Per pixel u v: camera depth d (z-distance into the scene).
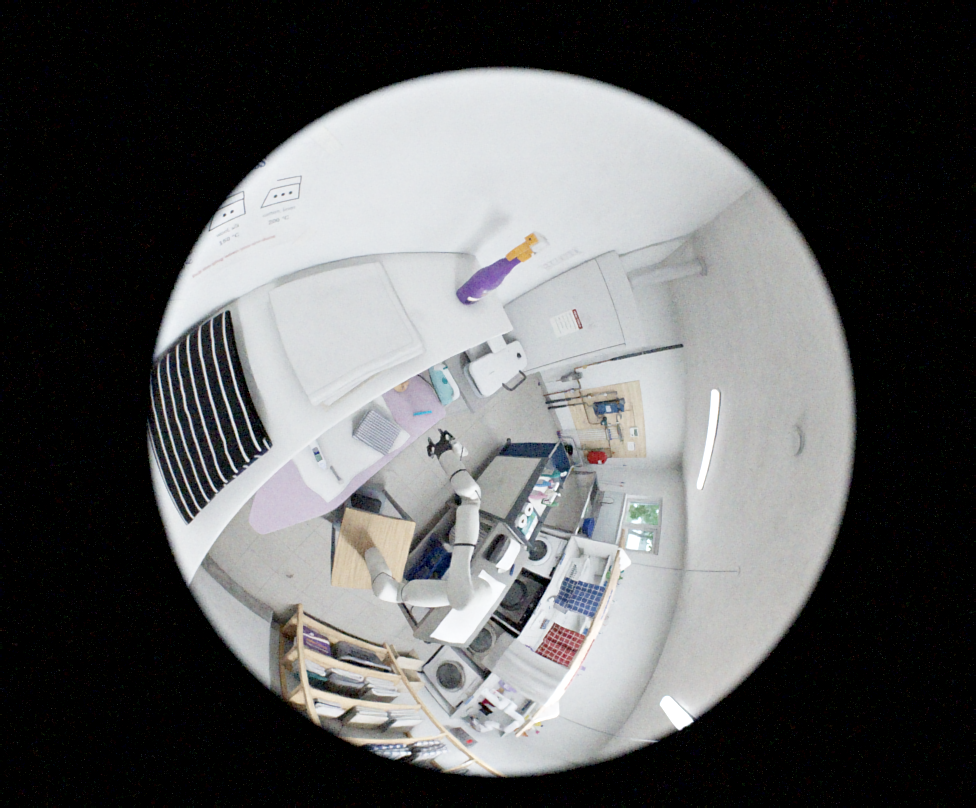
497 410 2.595
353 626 0.849
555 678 0.348
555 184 0.193
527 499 1.462
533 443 2.194
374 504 1.164
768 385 0.318
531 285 1.031
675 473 2.651
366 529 0.676
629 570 1.859
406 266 0.272
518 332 1.406
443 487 1.885
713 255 0.397
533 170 0.149
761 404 0.390
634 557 1.976
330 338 0.176
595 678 0.785
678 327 1.664
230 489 0.073
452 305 0.353
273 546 0.620
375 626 1.001
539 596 1.731
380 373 0.247
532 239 0.206
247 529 0.482
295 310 0.134
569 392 3.251
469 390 1.192
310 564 0.813
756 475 0.418
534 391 3.347
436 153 0.079
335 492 0.580
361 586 0.578
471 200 0.199
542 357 1.427
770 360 0.274
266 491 0.359
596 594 0.806
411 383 0.889
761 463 0.385
